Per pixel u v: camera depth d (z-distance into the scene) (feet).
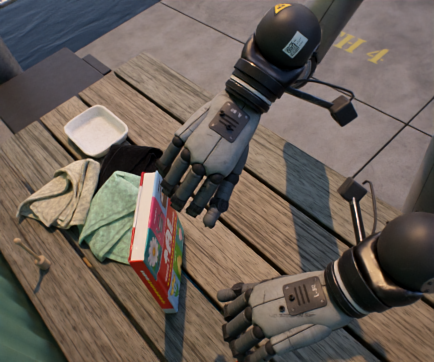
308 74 2.276
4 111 4.540
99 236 2.558
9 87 4.811
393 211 2.475
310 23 1.386
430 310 2.098
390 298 1.168
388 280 1.190
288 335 1.300
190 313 2.284
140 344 2.222
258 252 2.506
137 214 1.949
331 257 2.357
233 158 1.456
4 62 4.960
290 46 1.389
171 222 2.274
